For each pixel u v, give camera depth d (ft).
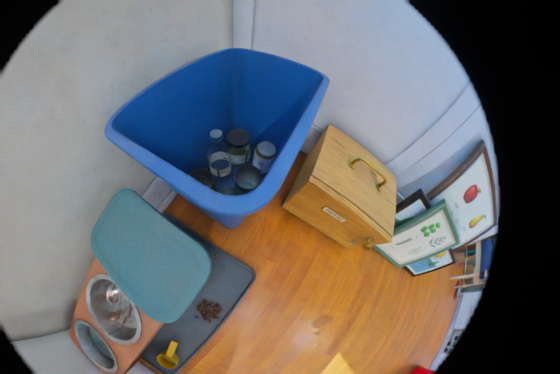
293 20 0.492
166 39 0.492
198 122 1.099
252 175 1.479
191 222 1.529
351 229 1.044
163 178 0.387
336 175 0.948
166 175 0.386
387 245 1.202
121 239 0.676
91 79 0.337
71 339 0.432
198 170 1.324
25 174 0.216
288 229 1.503
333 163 0.983
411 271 1.101
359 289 1.219
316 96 0.537
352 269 1.318
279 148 1.554
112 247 0.658
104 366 0.379
